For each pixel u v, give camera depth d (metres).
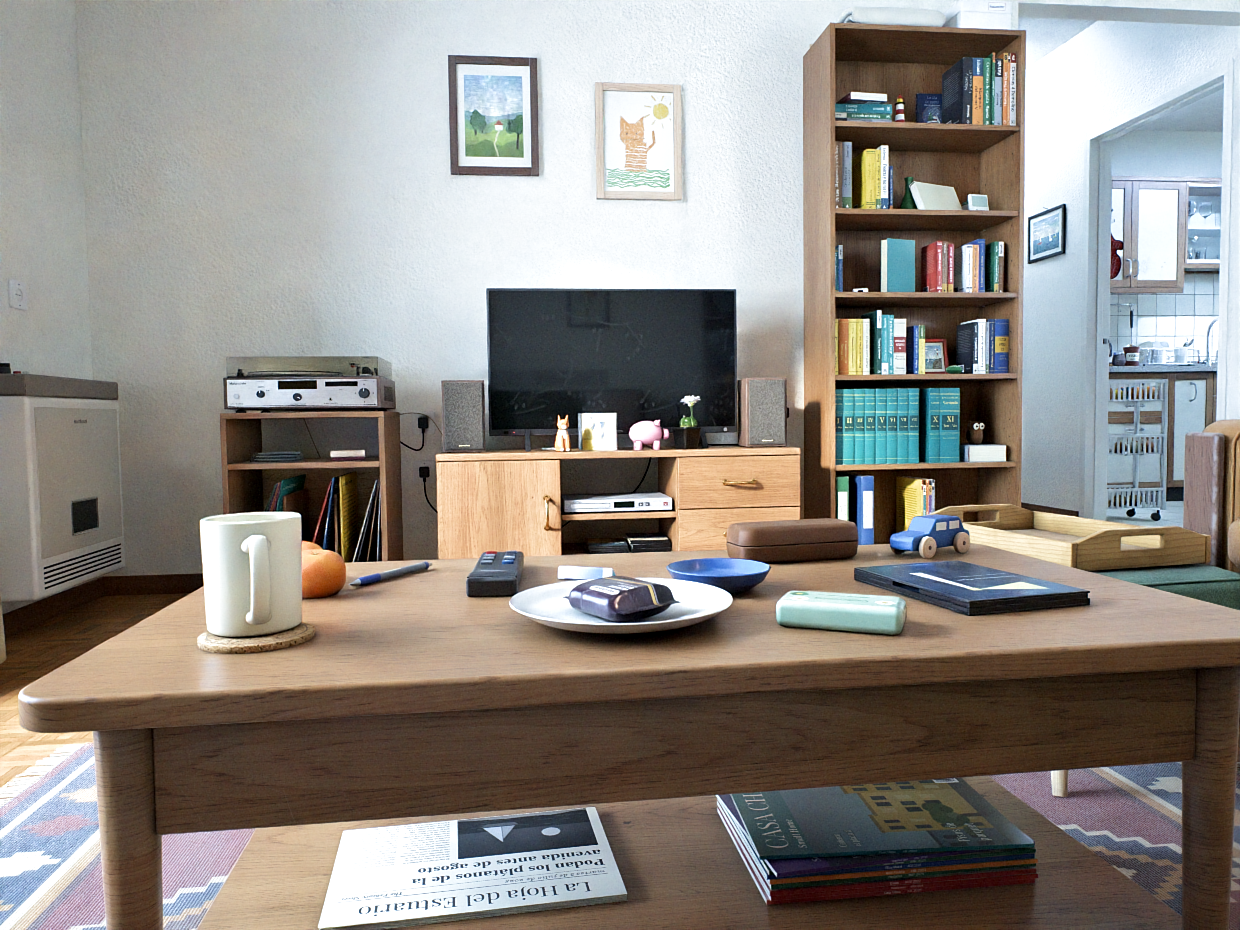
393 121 3.176
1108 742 0.743
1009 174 3.212
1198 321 6.442
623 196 3.263
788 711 0.703
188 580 3.164
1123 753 0.745
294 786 0.655
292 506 2.923
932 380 3.287
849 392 3.143
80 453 2.651
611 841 0.977
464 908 0.835
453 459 2.815
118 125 3.070
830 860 0.851
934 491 3.205
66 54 2.964
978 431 3.278
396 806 0.666
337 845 0.976
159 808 0.643
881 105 3.139
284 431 3.188
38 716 0.586
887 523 3.440
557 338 3.024
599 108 3.237
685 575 0.887
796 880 0.847
